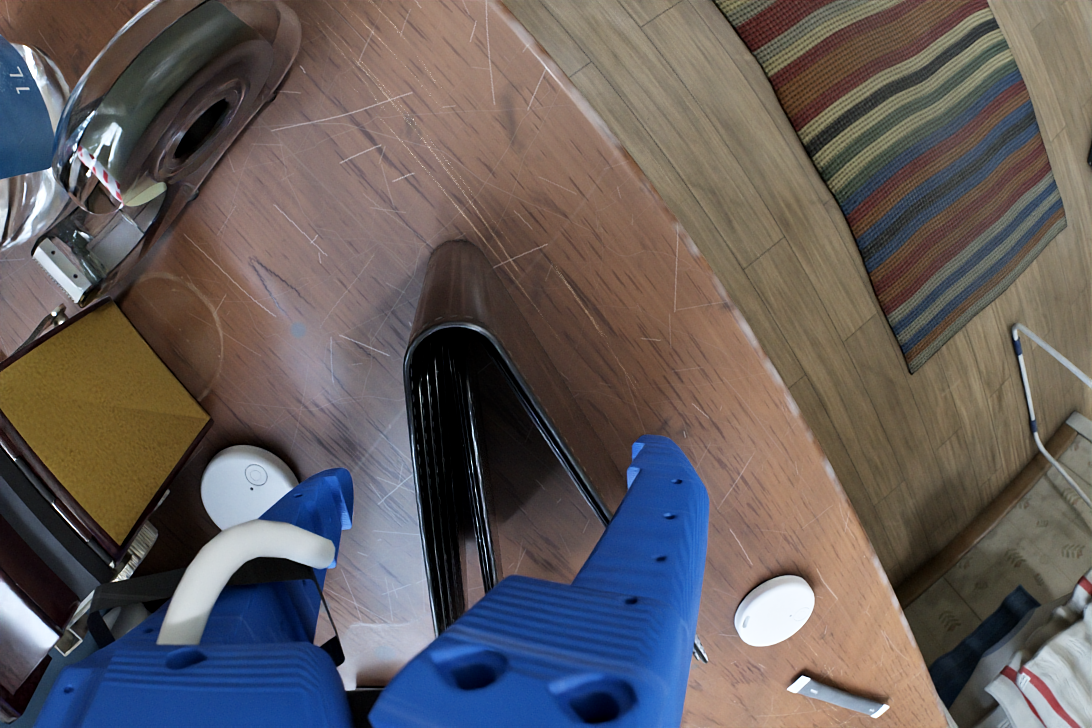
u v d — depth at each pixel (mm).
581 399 216
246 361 197
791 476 240
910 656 311
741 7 895
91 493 126
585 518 236
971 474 1390
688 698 290
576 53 922
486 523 126
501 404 213
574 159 184
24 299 175
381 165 178
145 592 70
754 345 215
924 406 1276
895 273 1124
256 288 188
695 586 72
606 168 186
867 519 1388
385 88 169
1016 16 900
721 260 1090
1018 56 943
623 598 54
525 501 230
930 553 1486
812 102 974
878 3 896
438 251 179
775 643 282
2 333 178
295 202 179
